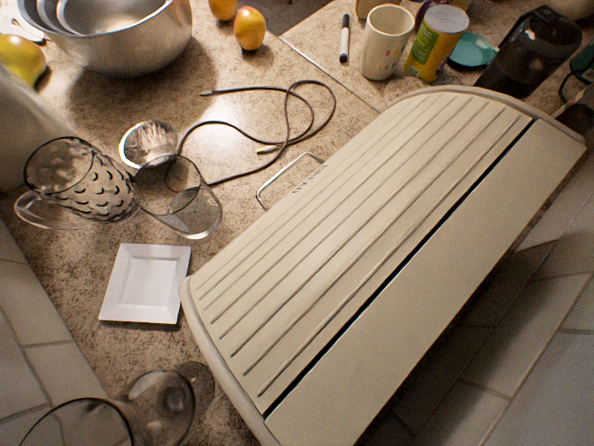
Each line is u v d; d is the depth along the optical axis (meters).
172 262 0.406
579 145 0.261
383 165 0.280
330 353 0.198
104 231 0.426
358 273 0.223
